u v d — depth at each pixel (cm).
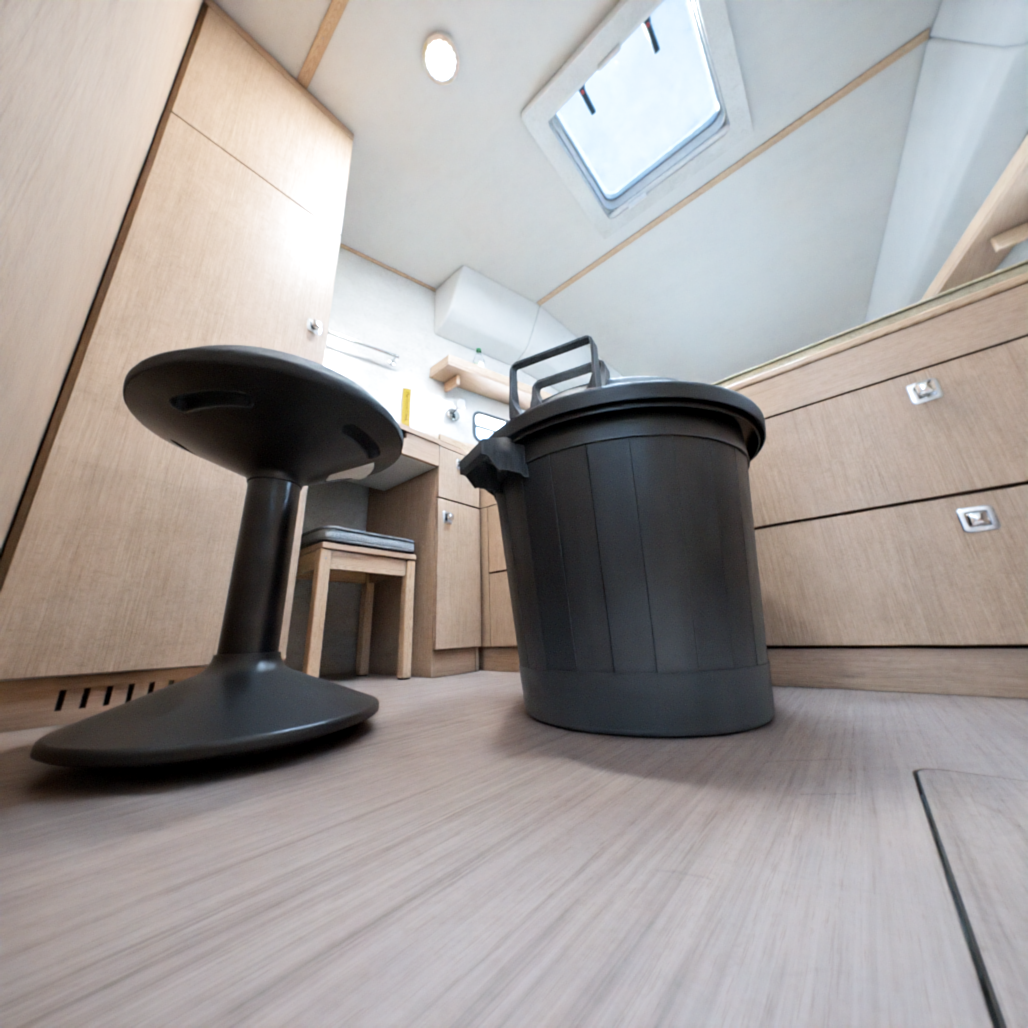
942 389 69.3
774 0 118.7
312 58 126.5
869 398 75.8
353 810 28.9
